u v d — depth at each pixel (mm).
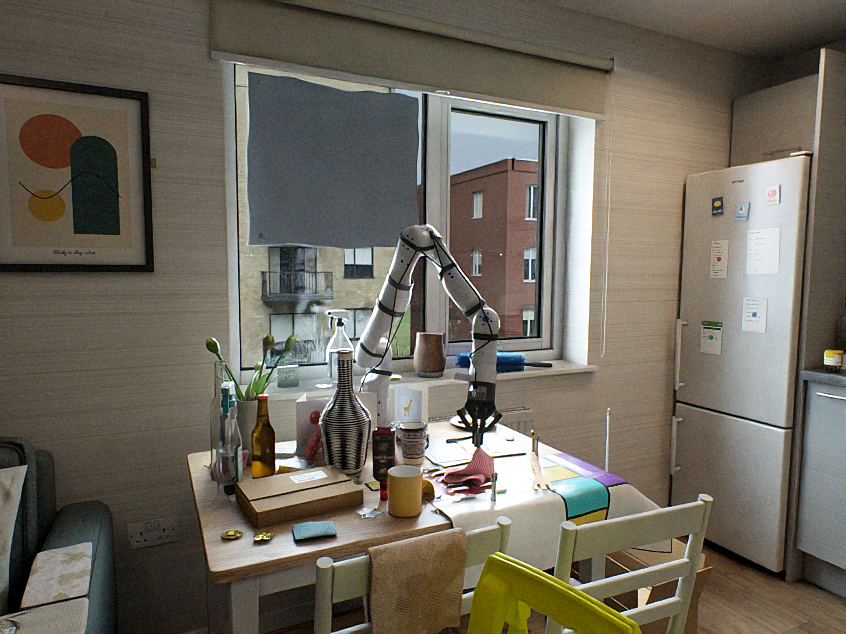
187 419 1845
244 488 1332
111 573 1537
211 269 1839
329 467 1477
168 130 1751
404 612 916
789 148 2531
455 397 2281
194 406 1851
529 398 2443
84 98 1639
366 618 937
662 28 2553
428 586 929
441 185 2384
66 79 1626
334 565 861
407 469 1339
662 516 1061
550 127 2602
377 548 891
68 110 1624
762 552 2419
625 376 2679
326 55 1926
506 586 664
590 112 2437
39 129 1598
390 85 2025
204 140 1798
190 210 1797
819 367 2336
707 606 2202
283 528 1218
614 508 1457
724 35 2624
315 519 1263
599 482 1474
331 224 2189
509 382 2390
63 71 1622
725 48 2777
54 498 1622
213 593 1681
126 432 1770
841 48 2666
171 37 1734
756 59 2896
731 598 2257
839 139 2267
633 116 2568
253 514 1227
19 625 1031
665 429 2828
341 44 1945
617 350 2643
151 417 1797
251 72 2020
